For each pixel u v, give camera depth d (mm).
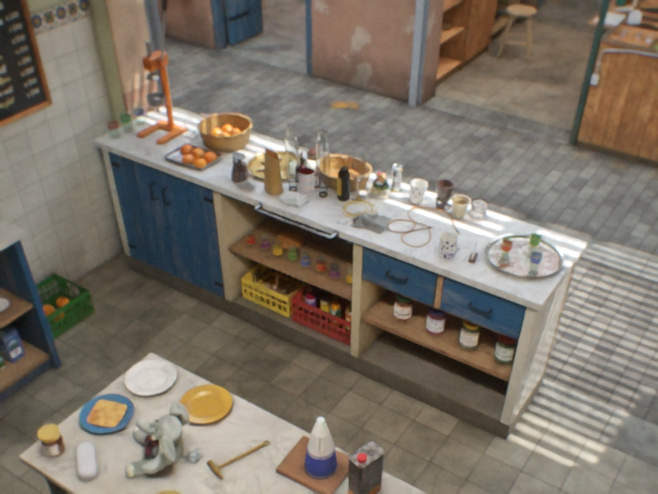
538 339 3450
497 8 8236
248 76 7266
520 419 3869
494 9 7466
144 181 4222
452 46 7289
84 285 4721
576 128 6088
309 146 6162
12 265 3719
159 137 4252
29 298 3823
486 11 7319
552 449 3717
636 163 5970
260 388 4033
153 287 4707
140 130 4318
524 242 3456
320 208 3679
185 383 2865
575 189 5658
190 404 2773
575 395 4002
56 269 4571
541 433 3797
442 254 3345
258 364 4176
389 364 4003
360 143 6206
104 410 2731
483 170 5865
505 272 3275
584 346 4301
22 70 3846
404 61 6623
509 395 3554
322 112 6655
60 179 4337
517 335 3321
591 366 4174
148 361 2932
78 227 4592
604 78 5747
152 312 4520
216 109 6693
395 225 3565
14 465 3628
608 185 5703
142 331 4386
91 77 4247
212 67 7446
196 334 4368
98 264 4857
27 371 3987
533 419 3869
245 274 4415
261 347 4283
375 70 6843
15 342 3984
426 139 6273
